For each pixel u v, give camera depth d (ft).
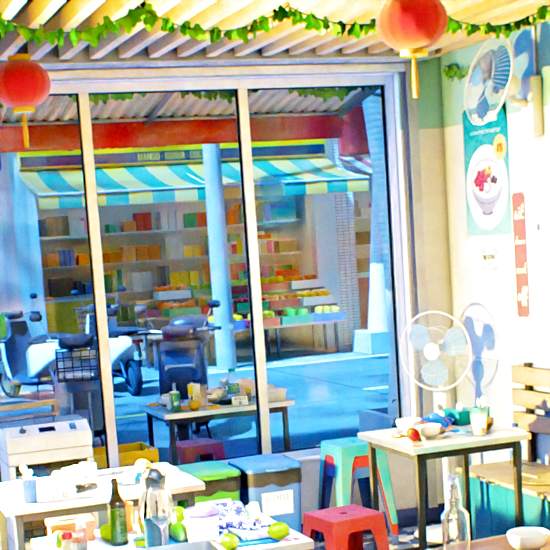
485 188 22.729
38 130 27.117
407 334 23.269
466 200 23.418
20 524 16.384
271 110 28.640
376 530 18.869
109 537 13.946
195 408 24.207
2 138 26.881
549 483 20.082
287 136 29.010
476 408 20.008
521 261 21.856
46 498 16.735
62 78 21.272
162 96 26.549
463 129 23.247
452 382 24.523
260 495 21.919
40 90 18.636
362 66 23.054
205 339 38.119
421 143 23.826
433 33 15.289
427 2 15.170
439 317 24.297
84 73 21.385
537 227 20.964
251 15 17.719
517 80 20.528
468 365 22.584
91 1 15.953
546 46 20.471
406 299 24.179
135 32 18.449
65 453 20.868
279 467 21.949
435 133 23.903
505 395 22.827
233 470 21.721
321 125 29.261
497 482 20.701
